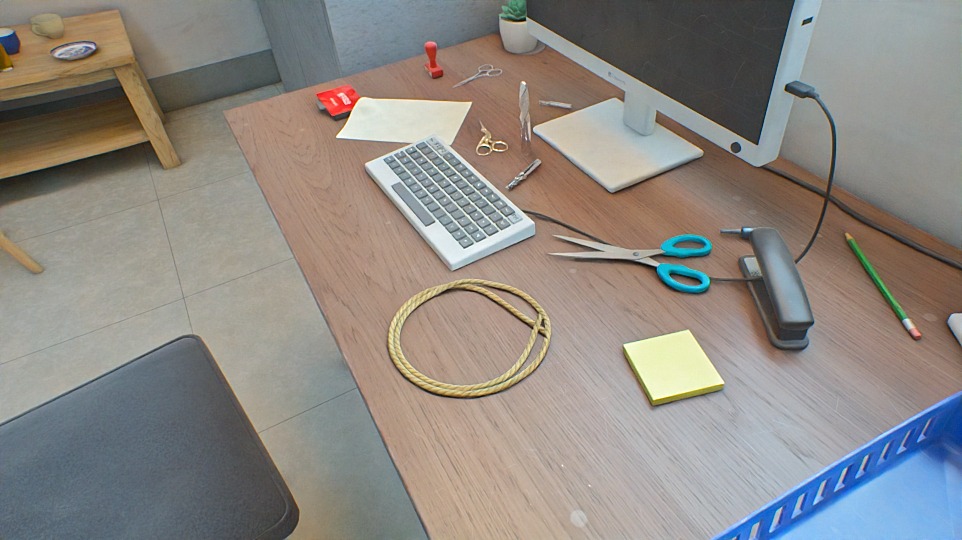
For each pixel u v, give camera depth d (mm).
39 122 2554
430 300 791
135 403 1041
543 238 864
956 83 746
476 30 1427
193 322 1846
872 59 813
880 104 825
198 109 2864
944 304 724
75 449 989
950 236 813
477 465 616
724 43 751
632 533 557
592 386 674
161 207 2302
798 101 927
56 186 2460
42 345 1828
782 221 850
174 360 1113
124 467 967
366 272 841
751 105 748
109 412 1031
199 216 2242
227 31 2790
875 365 669
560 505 580
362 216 936
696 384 654
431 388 681
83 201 2369
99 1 2532
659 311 747
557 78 1218
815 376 663
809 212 859
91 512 918
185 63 2784
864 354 680
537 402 664
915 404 632
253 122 1181
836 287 754
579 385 676
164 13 2647
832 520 551
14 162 2329
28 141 2442
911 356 674
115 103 2643
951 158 777
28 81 2127
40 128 2515
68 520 911
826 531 544
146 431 1004
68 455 983
